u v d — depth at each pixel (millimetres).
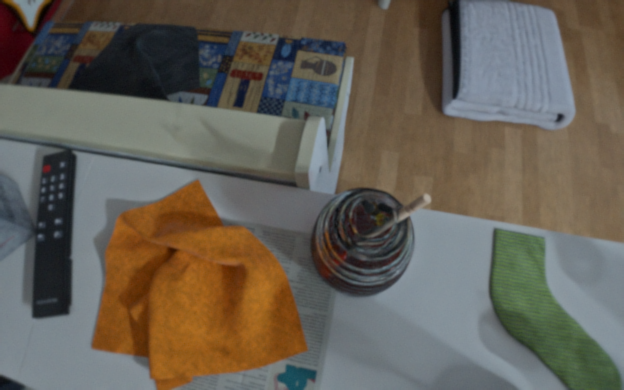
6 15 1390
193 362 377
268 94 906
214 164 455
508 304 386
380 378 372
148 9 1661
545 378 360
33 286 407
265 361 382
